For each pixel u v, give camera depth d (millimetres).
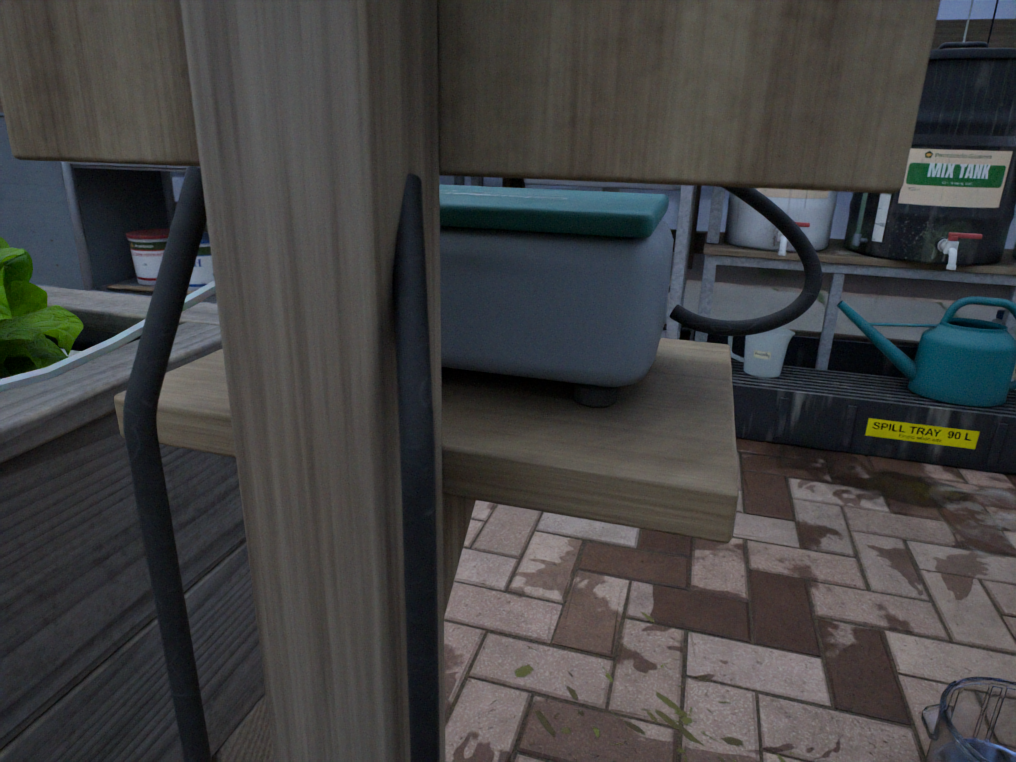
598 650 1124
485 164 181
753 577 1318
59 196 2537
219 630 566
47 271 2671
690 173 166
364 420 164
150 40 198
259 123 147
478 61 173
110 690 459
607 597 1254
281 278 158
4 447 357
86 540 426
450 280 237
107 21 200
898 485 1675
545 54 168
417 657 170
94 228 2615
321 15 136
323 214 150
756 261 1969
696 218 2352
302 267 156
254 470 179
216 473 540
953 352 1718
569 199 256
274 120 146
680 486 193
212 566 548
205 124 151
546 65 168
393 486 176
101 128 213
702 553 1392
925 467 1774
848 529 1493
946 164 1717
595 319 226
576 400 248
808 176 159
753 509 1558
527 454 208
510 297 232
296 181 149
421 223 164
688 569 1342
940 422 1749
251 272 160
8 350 475
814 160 158
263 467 178
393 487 177
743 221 1985
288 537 183
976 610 1236
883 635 1175
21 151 225
